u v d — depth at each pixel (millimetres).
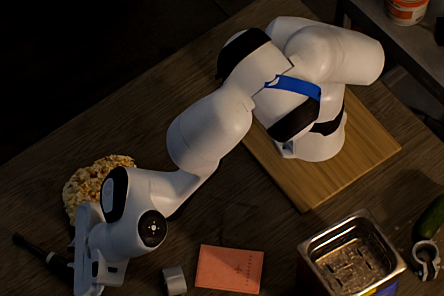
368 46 2390
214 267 2574
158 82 2829
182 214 2650
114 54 3847
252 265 2576
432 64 2872
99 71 3814
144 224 2273
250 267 2574
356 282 2429
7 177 2699
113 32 3892
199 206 2660
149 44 3867
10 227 2634
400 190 2678
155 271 2579
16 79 3801
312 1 3953
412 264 2575
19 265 2587
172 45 3864
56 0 3962
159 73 2842
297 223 2637
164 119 2776
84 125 2769
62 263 2555
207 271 2570
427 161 2715
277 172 2689
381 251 2436
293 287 2558
